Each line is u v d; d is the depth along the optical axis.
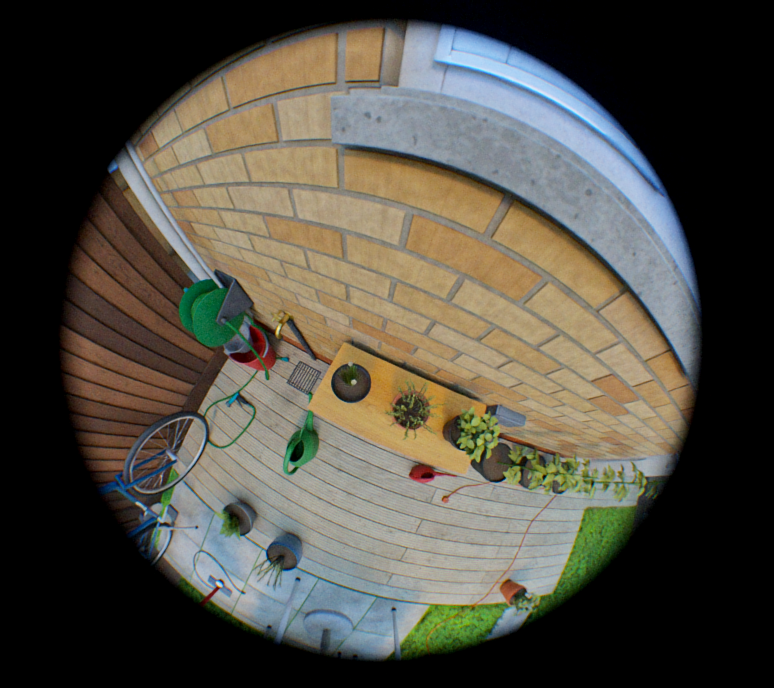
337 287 0.461
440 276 0.301
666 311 0.077
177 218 0.450
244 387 1.177
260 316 1.108
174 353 0.769
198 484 0.794
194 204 0.347
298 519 0.842
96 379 0.290
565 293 0.202
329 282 0.456
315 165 0.200
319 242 0.345
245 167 0.221
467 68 0.063
